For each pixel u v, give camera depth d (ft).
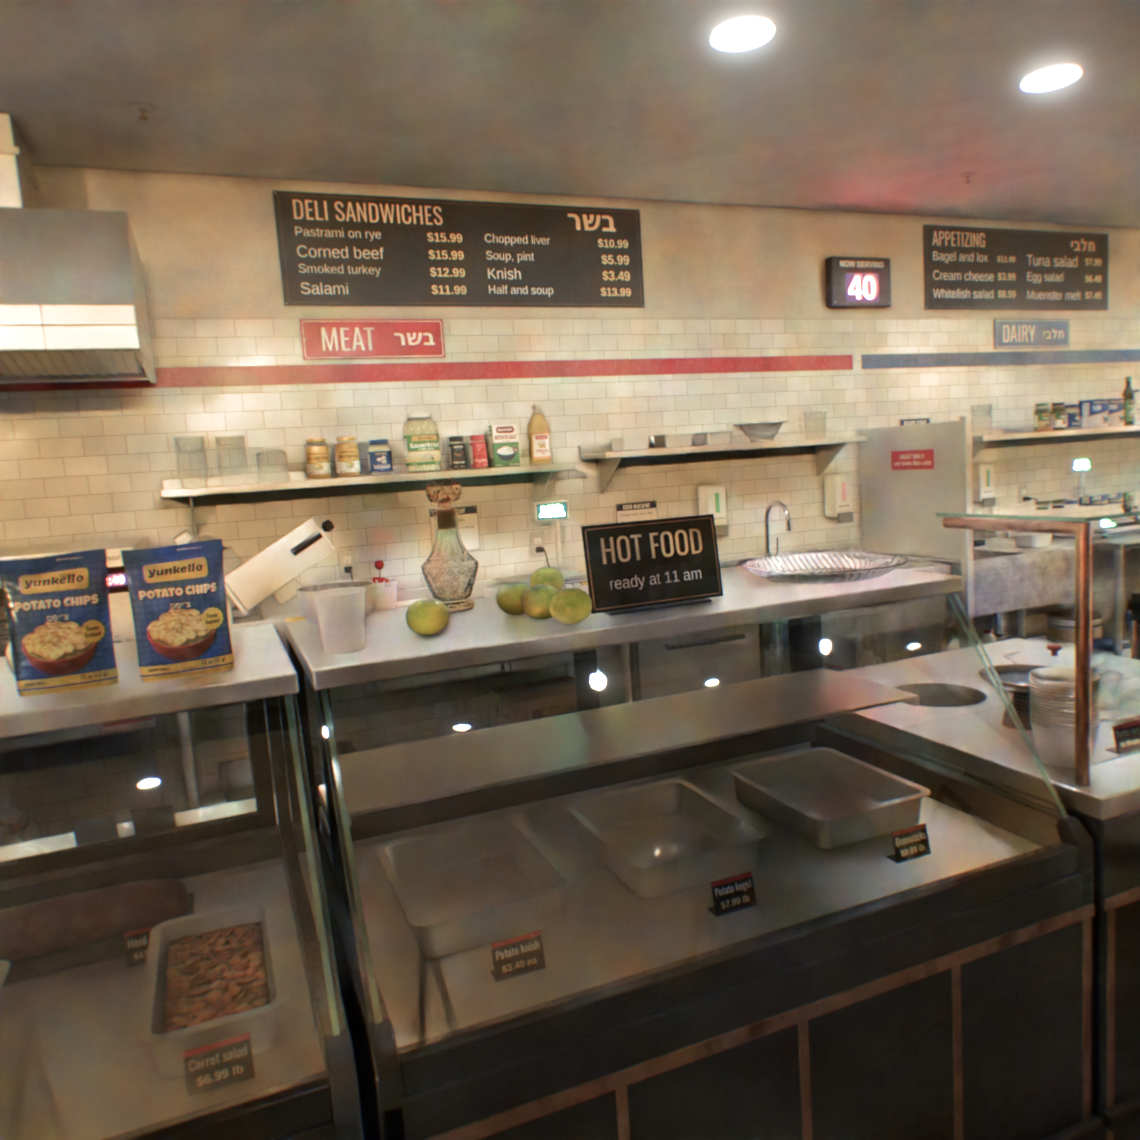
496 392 13.489
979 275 16.992
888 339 16.269
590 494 14.233
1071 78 10.435
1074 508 5.413
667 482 14.753
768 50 9.163
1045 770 5.323
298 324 12.311
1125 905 5.014
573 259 13.797
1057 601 15.347
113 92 9.127
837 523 16.175
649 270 14.329
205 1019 3.753
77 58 8.369
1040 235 17.509
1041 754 5.453
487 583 13.564
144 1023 3.580
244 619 11.813
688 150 12.001
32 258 8.728
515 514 13.772
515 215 13.382
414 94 9.656
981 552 16.003
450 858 5.281
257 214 12.016
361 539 12.893
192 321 11.796
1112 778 5.134
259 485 11.366
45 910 4.545
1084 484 18.560
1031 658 7.521
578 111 10.422
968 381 17.095
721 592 5.227
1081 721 5.004
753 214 14.984
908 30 8.925
